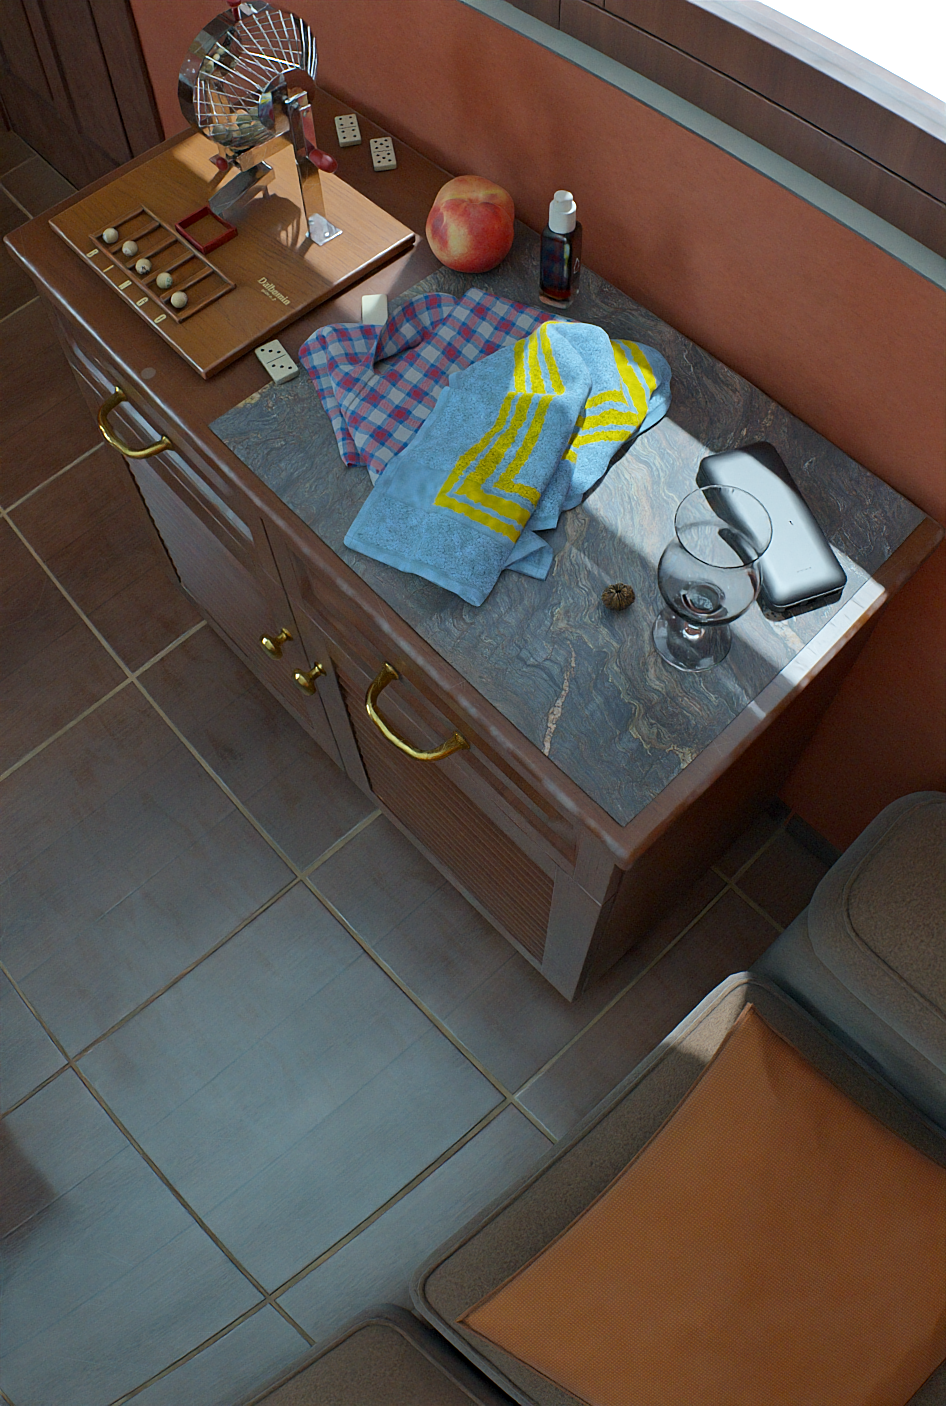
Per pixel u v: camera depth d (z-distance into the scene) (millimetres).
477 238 1042
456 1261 927
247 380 1034
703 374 1026
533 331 1041
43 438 2013
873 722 1244
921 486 959
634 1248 829
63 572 1851
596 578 908
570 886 990
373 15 1157
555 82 1008
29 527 1903
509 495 918
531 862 1065
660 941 1499
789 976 1083
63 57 1985
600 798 804
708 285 1023
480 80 1091
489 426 966
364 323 1057
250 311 1061
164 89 1700
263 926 1519
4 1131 1336
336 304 1086
